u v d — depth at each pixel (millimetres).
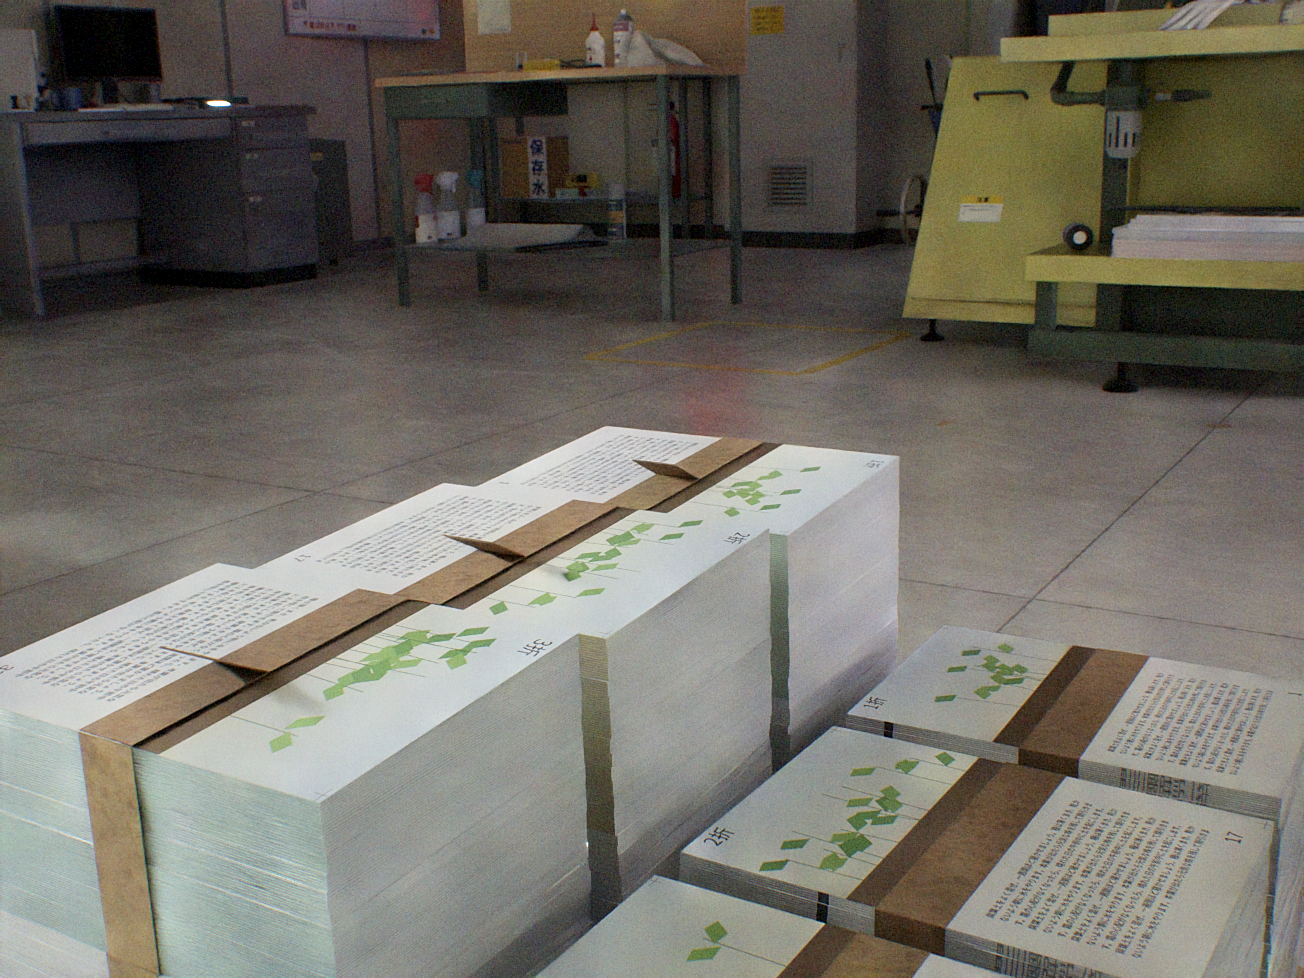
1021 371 3611
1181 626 1852
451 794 550
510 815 584
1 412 3469
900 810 672
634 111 7511
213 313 5149
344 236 6647
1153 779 702
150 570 2209
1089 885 603
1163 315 3581
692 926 582
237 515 2502
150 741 540
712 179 7366
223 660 596
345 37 6951
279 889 510
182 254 6001
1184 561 2108
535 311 4957
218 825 521
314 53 6903
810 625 812
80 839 567
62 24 5527
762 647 763
